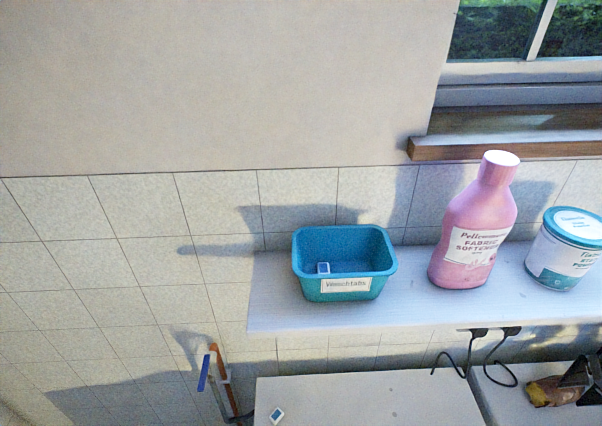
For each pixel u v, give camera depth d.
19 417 1.140
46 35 0.462
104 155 0.574
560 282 0.618
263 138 0.570
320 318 0.589
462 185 0.647
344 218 0.683
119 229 0.671
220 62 0.493
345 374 0.963
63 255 0.706
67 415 1.155
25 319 0.829
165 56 0.485
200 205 0.645
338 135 0.573
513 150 0.568
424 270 0.676
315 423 0.863
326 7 0.458
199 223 0.672
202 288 0.791
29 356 0.927
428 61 0.507
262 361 1.003
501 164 0.484
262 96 0.527
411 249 0.725
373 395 0.917
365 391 0.925
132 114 0.534
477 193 0.522
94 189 0.612
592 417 0.869
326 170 0.612
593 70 0.696
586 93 0.705
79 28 0.458
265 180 0.618
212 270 0.756
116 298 0.798
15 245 0.683
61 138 0.552
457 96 0.695
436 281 0.634
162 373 1.017
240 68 0.500
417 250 0.722
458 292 0.632
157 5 0.447
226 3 0.449
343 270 0.671
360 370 1.065
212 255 0.728
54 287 0.764
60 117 0.531
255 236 0.700
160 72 0.498
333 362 1.027
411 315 0.592
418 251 0.720
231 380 1.063
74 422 1.190
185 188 0.620
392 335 0.952
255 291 0.637
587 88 0.698
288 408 0.892
